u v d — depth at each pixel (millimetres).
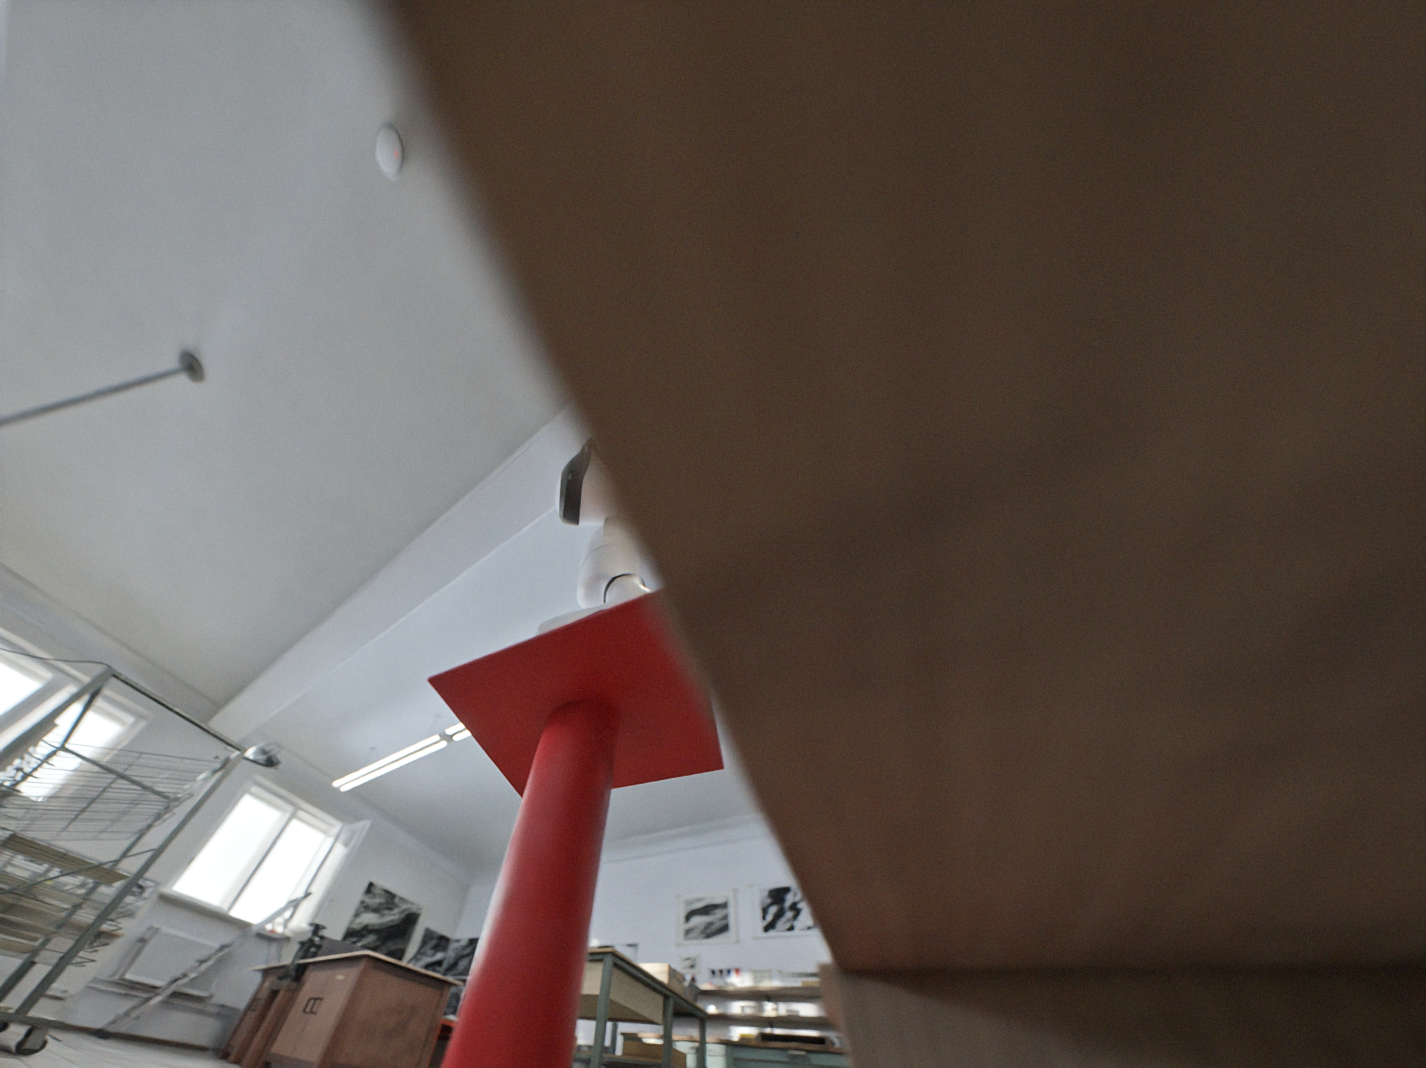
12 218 1939
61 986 3467
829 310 82
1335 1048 238
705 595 129
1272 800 161
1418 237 67
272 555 3087
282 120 1633
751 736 173
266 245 1894
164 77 1595
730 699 159
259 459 2592
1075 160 66
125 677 1792
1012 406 88
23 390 2479
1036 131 65
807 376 89
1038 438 92
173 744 4386
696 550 120
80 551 3291
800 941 3970
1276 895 207
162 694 4369
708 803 4718
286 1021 2945
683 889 4969
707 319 85
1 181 1856
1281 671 123
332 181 1730
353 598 3014
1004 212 71
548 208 77
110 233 1933
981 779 174
